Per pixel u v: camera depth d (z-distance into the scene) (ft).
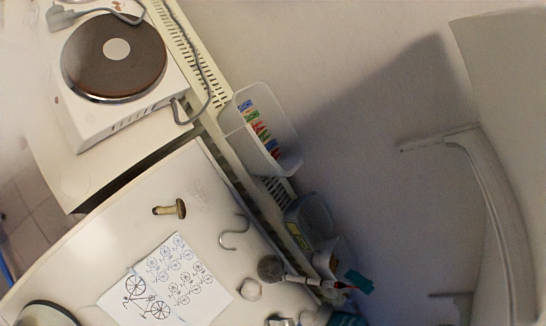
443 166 0.973
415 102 0.905
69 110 0.682
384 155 1.164
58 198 0.721
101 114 0.795
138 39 0.908
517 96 0.239
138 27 0.909
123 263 0.897
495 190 0.438
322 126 1.293
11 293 0.367
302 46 1.067
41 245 1.932
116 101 0.838
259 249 1.536
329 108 1.201
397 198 1.258
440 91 0.797
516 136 0.301
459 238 1.098
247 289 1.263
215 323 1.149
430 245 1.276
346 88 1.078
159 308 0.937
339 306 1.898
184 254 1.102
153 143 1.154
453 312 1.455
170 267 1.031
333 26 0.916
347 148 1.281
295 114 1.350
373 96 1.019
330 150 1.357
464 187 0.940
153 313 0.900
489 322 0.438
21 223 1.737
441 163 0.973
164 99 1.066
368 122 1.115
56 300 0.565
